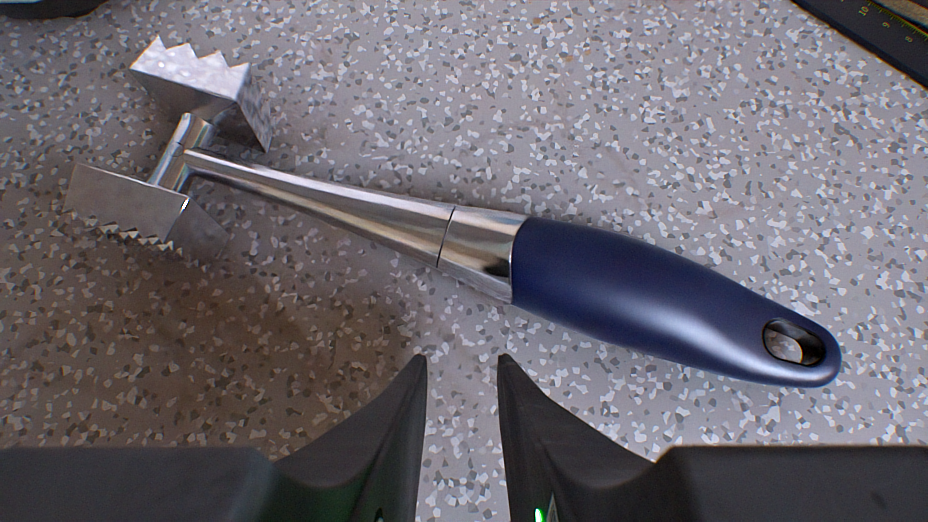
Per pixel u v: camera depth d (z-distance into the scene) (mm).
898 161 208
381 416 99
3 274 191
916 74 215
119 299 189
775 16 225
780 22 224
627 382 184
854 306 192
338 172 203
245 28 220
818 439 179
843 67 219
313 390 182
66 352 184
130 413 179
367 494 72
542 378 184
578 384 183
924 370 186
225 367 183
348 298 190
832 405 182
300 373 183
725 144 209
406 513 113
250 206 199
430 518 171
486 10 224
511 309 190
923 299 193
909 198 203
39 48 216
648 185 204
